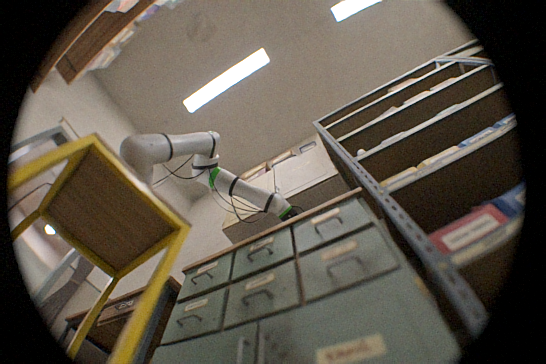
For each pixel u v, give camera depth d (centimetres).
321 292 61.5
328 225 82.2
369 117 168.7
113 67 275.6
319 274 66.8
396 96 160.7
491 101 94.7
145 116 307.1
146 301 47.6
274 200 115.2
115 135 270.3
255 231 160.4
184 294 94.0
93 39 187.5
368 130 138.0
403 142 106.8
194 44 265.4
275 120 308.7
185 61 274.6
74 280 150.5
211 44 265.6
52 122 192.8
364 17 247.6
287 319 60.0
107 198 69.9
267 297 70.0
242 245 100.3
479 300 58.0
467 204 84.7
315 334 52.3
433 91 124.5
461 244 52.5
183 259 220.6
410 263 98.8
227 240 205.5
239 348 55.6
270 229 97.8
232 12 248.8
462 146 81.3
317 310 57.6
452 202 84.3
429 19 242.0
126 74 280.4
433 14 238.1
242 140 322.3
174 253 62.7
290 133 316.7
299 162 183.4
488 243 45.6
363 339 45.6
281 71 279.9
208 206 307.7
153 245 78.8
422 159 110.6
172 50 268.2
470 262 45.4
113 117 279.7
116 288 187.1
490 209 54.0
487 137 71.2
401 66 272.0
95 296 166.6
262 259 86.3
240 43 265.2
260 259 87.0
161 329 106.2
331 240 76.1
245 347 59.1
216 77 283.9
